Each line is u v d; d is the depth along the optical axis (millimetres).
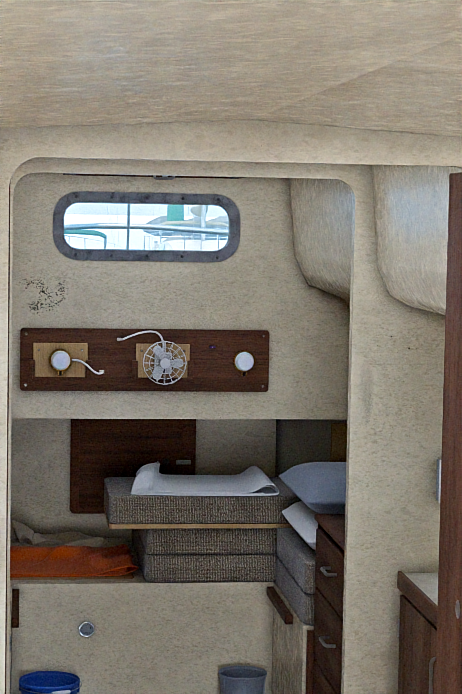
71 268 5992
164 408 6071
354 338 4657
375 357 4668
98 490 6793
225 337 6060
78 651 6002
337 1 1370
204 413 6090
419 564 4729
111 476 6795
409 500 4711
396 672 4746
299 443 6808
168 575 6021
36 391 6012
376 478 4695
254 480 6178
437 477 4702
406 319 4670
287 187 6062
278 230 6070
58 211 5967
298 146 3289
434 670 4308
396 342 4672
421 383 4689
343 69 2096
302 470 5751
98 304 6014
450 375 3598
